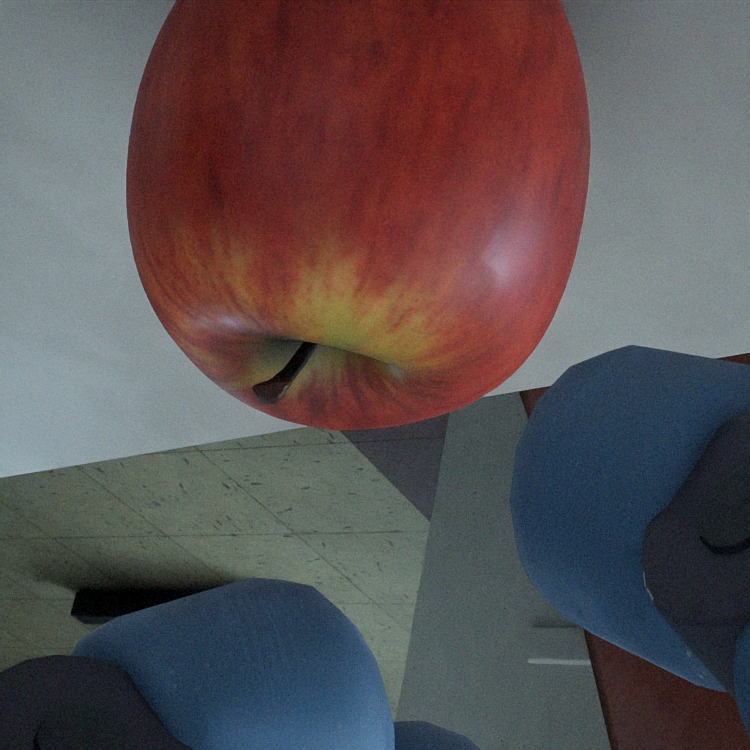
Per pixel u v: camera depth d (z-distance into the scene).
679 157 0.237
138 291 0.316
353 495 2.422
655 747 0.709
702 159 0.236
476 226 0.172
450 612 0.949
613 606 0.102
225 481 2.492
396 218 0.169
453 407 0.201
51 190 0.288
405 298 0.172
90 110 0.262
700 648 0.091
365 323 0.174
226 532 2.700
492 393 0.320
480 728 0.902
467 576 0.955
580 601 0.107
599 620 0.106
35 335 0.345
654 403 0.101
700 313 0.275
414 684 0.940
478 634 0.932
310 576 2.804
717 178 0.240
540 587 0.112
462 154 0.170
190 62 0.178
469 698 0.915
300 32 0.171
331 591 2.851
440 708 0.922
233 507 2.586
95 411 0.375
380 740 0.111
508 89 0.174
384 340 0.177
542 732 0.880
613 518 0.100
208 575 2.930
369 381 0.198
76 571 3.096
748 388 0.100
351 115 0.167
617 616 0.102
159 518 2.715
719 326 0.277
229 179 0.172
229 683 0.103
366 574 2.727
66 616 3.401
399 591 2.767
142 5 0.234
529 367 0.307
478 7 0.175
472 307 0.177
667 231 0.255
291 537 2.649
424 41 0.170
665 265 0.264
